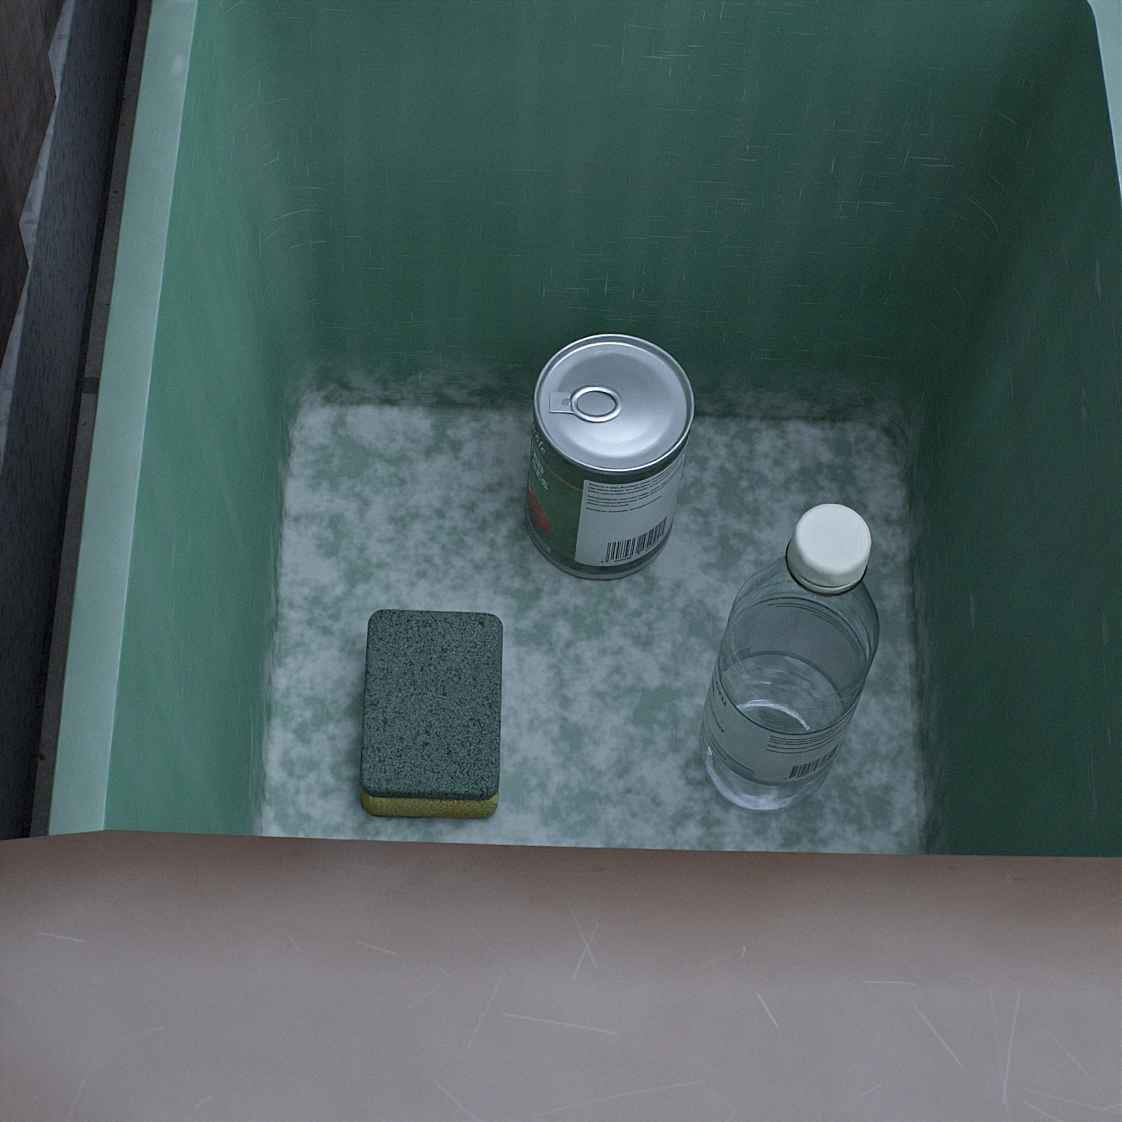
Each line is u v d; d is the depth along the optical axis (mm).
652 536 1172
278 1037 192
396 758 1108
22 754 1112
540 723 1156
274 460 1162
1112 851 866
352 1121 188
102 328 1254
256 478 1102
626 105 1036
